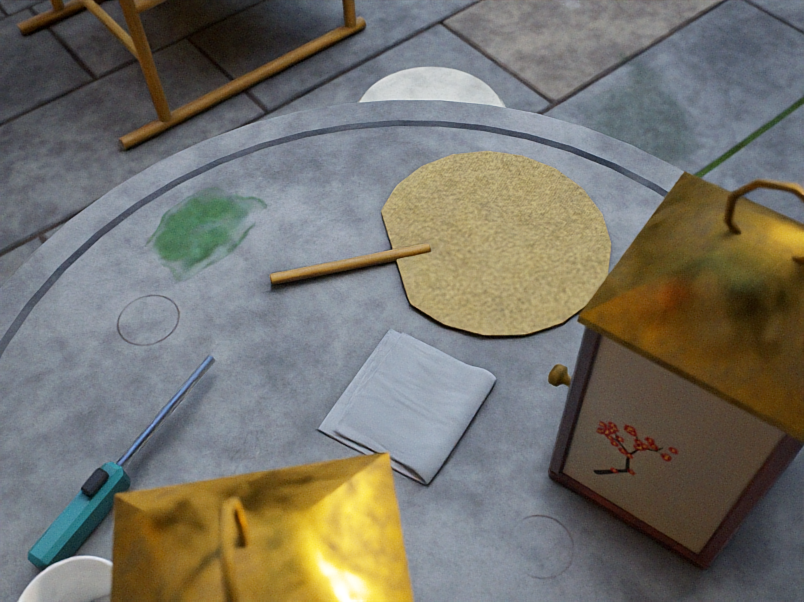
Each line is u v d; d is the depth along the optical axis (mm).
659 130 2043
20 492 757
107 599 695
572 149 994
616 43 2241
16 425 797
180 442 783
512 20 2308
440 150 999
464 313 853
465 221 926
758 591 692
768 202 1901
